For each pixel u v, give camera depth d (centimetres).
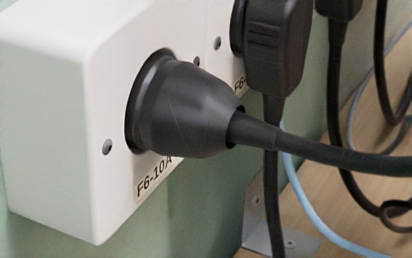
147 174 34.3
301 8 37.3
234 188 55.6
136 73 31.3
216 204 53.6
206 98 30.9
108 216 32.4
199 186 50.4
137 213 44.2
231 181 54.8
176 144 31.5
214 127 30.9
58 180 31.6
